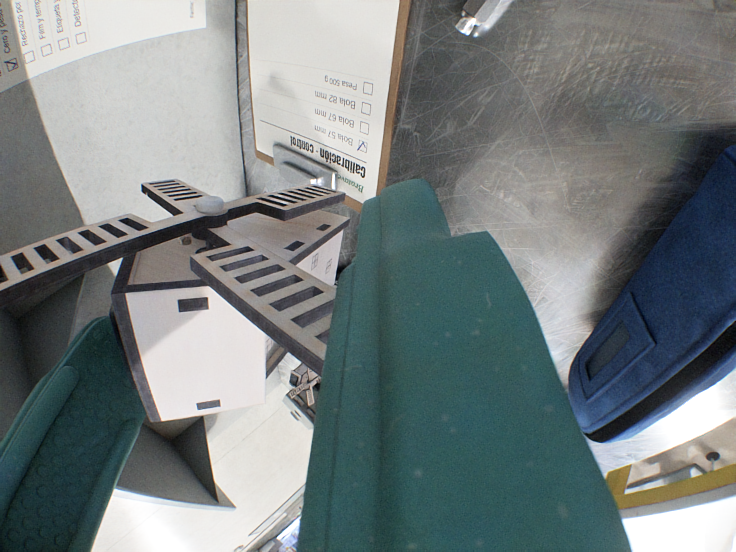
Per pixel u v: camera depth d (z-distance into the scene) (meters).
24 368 0.216
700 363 0.092
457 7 0.160
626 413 0.132
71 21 0.154
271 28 0.263
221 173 0.428
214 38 0.288
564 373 0.262
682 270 0.101
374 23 0.200
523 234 0.226
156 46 0.242
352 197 0.327
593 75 0.135
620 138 0.144
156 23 0.224
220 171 0.425
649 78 0.113
